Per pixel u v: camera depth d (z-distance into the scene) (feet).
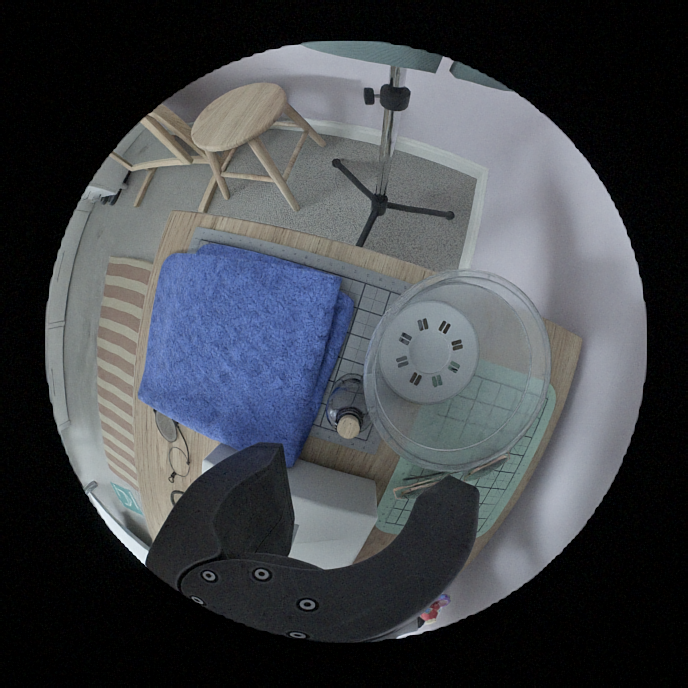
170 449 1.052
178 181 3.350
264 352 0.928
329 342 0.940
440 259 3.301
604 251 0.829
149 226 3.435
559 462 0.897
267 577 0.178
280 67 1.689
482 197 2.910
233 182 3.325
